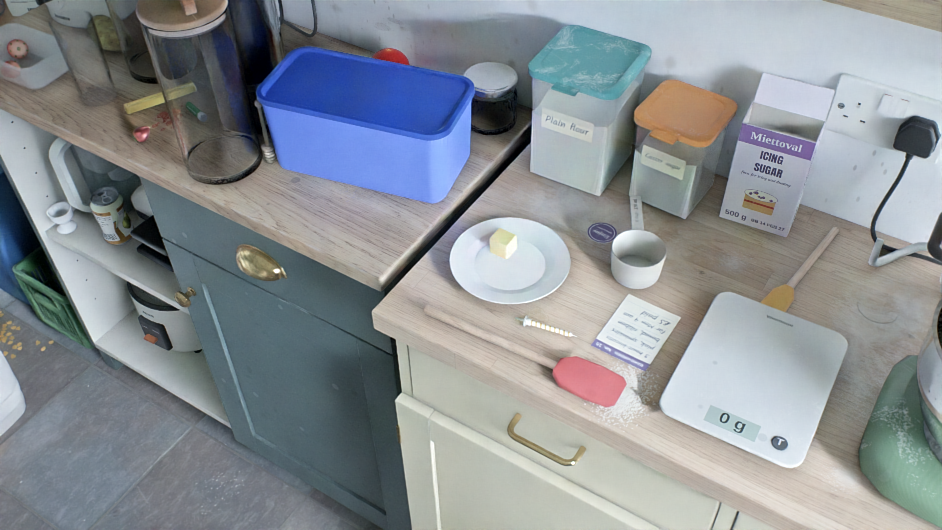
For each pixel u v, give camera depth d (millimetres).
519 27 1404
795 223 1289
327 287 1347
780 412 1044
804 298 1189
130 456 2090
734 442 1018
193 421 2156
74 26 1662
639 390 1090
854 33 1121
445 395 1277
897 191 1224
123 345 2180
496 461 1278
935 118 1122
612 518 1199
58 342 2332
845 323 1159
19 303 2428
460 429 1294
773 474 1009
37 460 2087
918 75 1110
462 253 1240
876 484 978
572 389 1081
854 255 1243
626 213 1309
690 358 1101
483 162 1394
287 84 1320
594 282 1215
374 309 1188
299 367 1599
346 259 1253
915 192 1210
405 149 1263
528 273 1222
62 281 2035
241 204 1336
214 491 2024
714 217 1300
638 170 1290
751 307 1156
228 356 1739
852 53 1138
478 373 1136
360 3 1562
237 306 1582
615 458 1138
